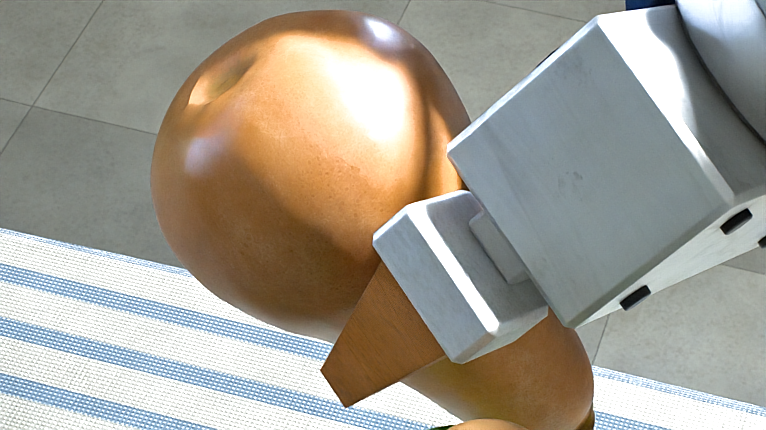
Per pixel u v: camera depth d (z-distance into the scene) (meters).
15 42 2.104
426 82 0.405
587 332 1.833
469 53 2.101
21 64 2.080
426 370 0.431
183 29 2.122
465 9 2.151
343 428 0.630
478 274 0.368
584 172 0.359
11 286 0.670
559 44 2.113
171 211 0.407
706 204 0.349
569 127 0.359
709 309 1.855
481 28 2.130
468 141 0.370
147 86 2.059
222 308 0.664
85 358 0.648
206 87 0.414
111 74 2.071
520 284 0.377
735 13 0.367
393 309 0.381
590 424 0.461
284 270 0.396
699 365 1.808
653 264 0.357
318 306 0.403
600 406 0.637
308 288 0.399
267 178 0.390
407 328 0.380
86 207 1.937
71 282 0.671
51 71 2.073
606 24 0.353
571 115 0.359
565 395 0.446
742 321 1.845
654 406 0.637
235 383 0.642
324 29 0.408
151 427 0.629
